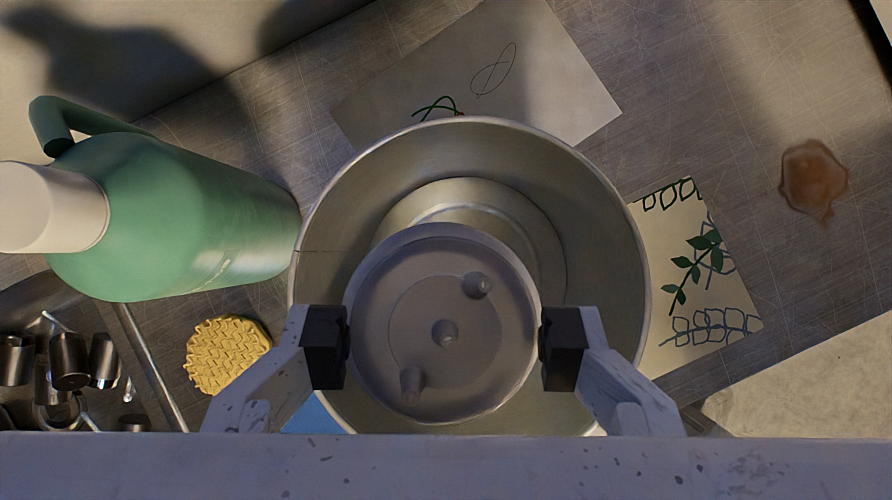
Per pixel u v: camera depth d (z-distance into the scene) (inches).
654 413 5.01
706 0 27.59
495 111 27.94
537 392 21.86
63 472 4.23
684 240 27.73
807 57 27.49
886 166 27.45
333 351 5.72
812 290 27.62
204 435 4.52
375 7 28.06
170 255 16.60
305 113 28.22
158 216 16.10
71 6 18.93
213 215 17.82
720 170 27.68
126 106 26.84
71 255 15.42
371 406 18.82
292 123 28.25
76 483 4.16
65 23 19.57
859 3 27.39
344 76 28.15
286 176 28.29
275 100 28.26
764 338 27.71
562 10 27.80
